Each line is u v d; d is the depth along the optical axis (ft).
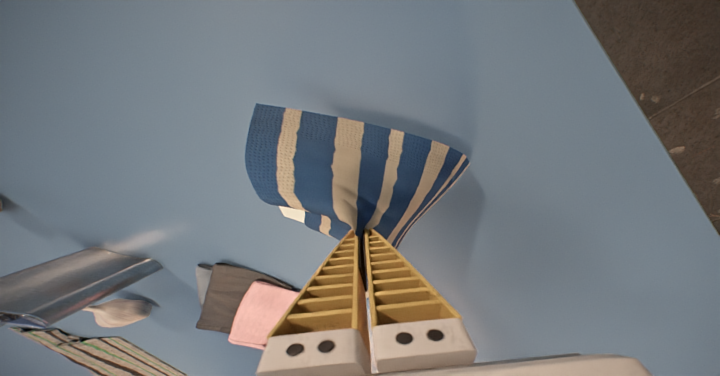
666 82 2.287
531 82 0.520
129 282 0.964
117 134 0.705
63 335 1.681
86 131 0.710
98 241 1.024
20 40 0.580
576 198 0.670
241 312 1.078
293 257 0.950
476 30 0.478
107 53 0.576
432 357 0.203
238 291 1.058
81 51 0.580
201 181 0.775
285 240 0.897
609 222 0.704
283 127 0.406
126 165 0.769
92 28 0.548
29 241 1.079
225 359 1.679
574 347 1.118
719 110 2.373
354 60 0.531
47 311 0.757
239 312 1.081
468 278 0.914
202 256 1.009
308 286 0.299
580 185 0.647
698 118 2.432
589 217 0.702
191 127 0.667
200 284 1.073
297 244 0.903
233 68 0.566
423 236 0.813
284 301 1.071
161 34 0.540
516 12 0.456
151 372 2.001
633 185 0.631
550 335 1.081
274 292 1.040
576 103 0.534
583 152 0.595
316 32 0.508
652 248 0.743
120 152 0.742
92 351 1.745
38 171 0.824
